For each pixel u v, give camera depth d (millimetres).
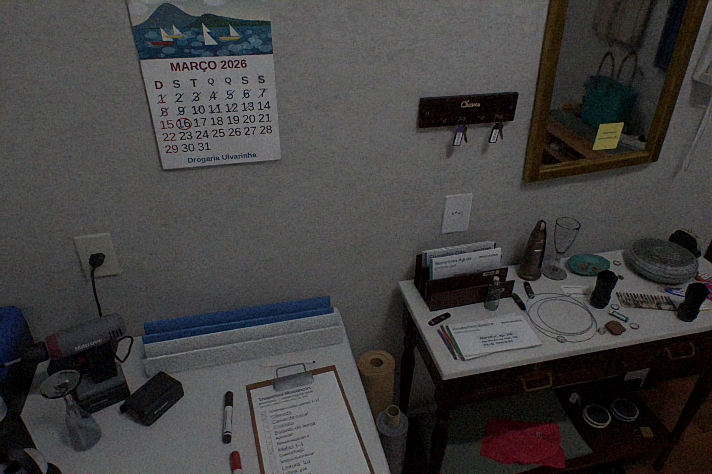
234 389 1249
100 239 1234
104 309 1354
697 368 2248
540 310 1417
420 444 1776
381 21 1123
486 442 1770
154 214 1242
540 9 1194
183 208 1251
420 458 1731
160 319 1415
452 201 1424
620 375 2014
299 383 1257
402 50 1169
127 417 1178
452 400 1330
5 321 1179
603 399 1949
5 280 1243
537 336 1332
